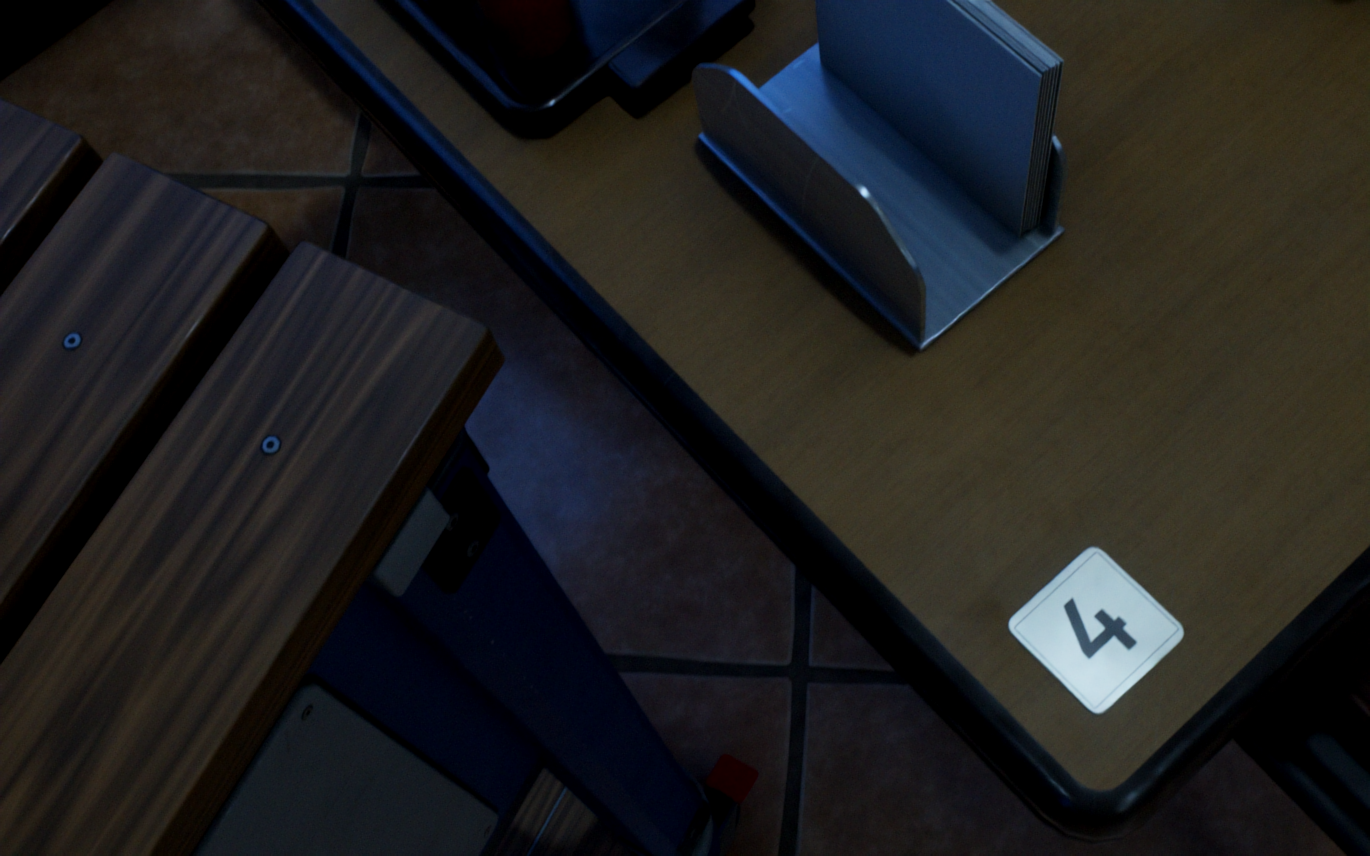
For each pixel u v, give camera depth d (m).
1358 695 0.711
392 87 0.596
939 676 0.482
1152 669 0.472
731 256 0.548
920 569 0.494
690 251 0.550
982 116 0.495
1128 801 0.458
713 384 0.529
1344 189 0.528
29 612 0.409
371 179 1.461
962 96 0.497
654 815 0.875
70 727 0.381
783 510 0.509
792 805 1.182
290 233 1.446
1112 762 0.463
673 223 0.556
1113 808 0.458
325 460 0.401
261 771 0.468
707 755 1.204
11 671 0.389
